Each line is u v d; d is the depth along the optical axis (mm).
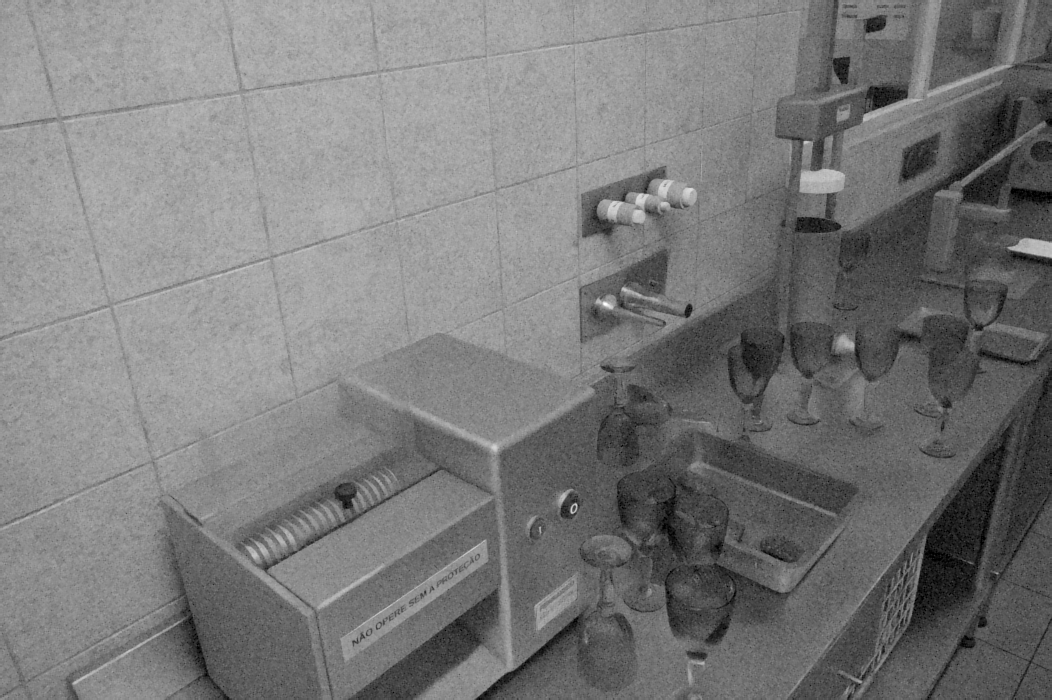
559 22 1316
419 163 1181
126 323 931
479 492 941
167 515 964
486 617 1039
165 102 902
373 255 1162
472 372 1086
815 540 1203
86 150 855
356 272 1148
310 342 1121
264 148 1000
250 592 856
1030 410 2041
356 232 1132
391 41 1094
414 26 1115
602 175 1496
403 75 1122
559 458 1010
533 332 1465
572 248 1486
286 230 1051
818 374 1788
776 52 1841
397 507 922
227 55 938
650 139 1576
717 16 1636
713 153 1754
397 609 862
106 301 909
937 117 2716
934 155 2776
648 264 1671
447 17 1152
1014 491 2140
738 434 1603
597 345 1619
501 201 1322
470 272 1311
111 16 841
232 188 983
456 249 1276
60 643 969
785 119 1640
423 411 997
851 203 2370
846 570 1238
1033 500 2516
